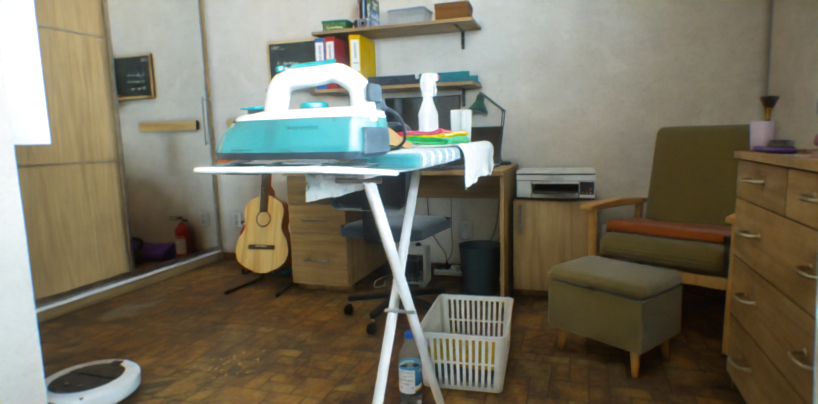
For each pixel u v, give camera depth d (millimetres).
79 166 2865
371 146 710
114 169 3080
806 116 2265
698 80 2849
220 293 3093
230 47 3720
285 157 729
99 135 2981
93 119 2943
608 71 2982
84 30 2883
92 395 1709
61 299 2765
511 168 2882
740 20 2751
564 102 3078
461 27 3086
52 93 2714
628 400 1741
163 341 2368
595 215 2430
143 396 1858
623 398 1755
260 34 3633
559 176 2745
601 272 1985
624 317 1868
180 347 2294
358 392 1846
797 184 1238
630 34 2921
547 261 2771
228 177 3877
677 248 2165
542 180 2780
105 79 3013
